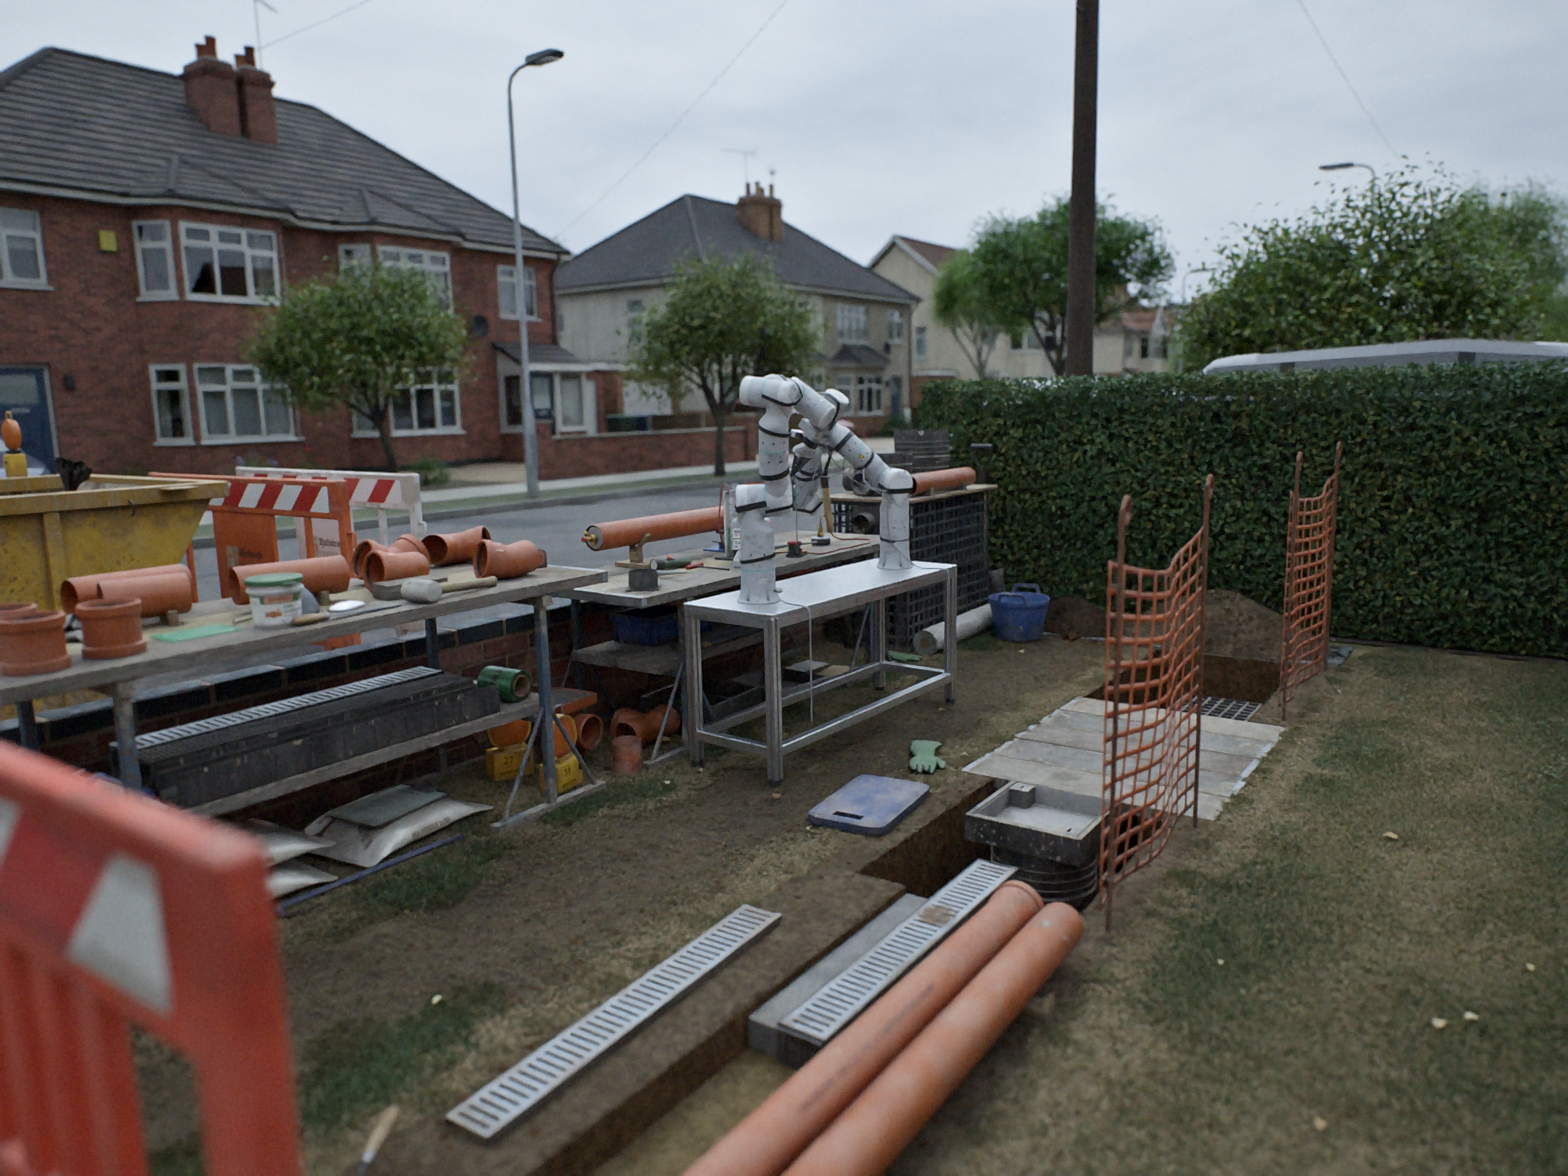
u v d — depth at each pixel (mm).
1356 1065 2128
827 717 4592
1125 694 5297
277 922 2834
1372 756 3909
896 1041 2059
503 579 3519
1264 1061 2157
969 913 2824
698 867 3116
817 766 3972
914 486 5821
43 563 4452
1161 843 3053
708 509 4872
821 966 2604
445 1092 2113
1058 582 6737
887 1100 1841
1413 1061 2139
